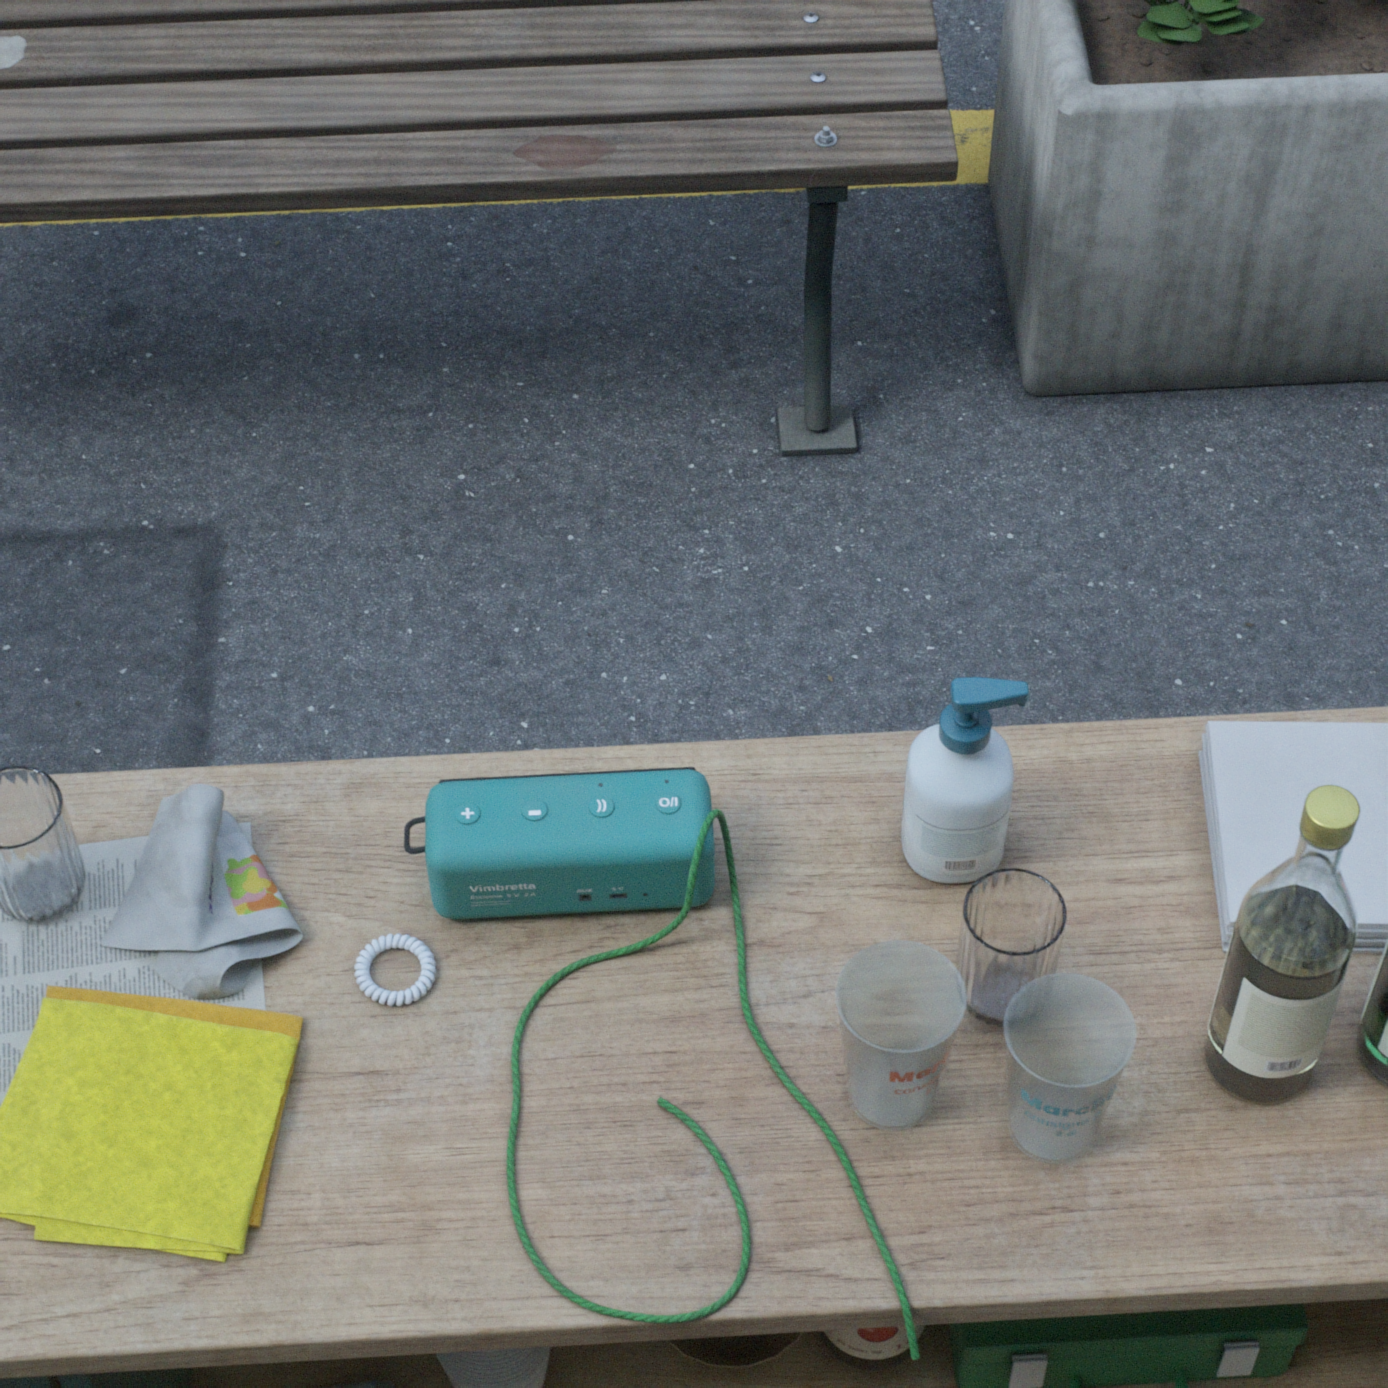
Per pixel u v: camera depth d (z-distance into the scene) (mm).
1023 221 3391
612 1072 1853
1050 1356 2154
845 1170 1807
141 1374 1997
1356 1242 1779
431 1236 1783
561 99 3119
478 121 3105
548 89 3129
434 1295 1759
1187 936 1914
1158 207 3217
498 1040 1867
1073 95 3102
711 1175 1808
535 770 1997
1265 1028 1761
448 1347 1760
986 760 1861
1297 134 3142
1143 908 1927
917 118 3100
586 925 1920
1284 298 3346
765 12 3205
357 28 3191
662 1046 1864
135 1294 1760
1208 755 1976
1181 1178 1806
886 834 1964
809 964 1901
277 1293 1761
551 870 1869
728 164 3058
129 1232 1777
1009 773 1873
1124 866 1948
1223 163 3170
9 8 3213
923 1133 1826
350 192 3043
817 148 3072
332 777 1994
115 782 1992
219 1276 1767
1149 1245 1778
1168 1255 1774
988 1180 1806
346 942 1913
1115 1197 1798
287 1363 2224
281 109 3111
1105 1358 2163
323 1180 1807
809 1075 1851
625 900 1903
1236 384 3460
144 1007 1876
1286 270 3309
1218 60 3216
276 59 3160
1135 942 1911
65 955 1906
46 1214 1781
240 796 1984
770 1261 1773
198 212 3052
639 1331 1758
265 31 3188
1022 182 3384
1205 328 3379
